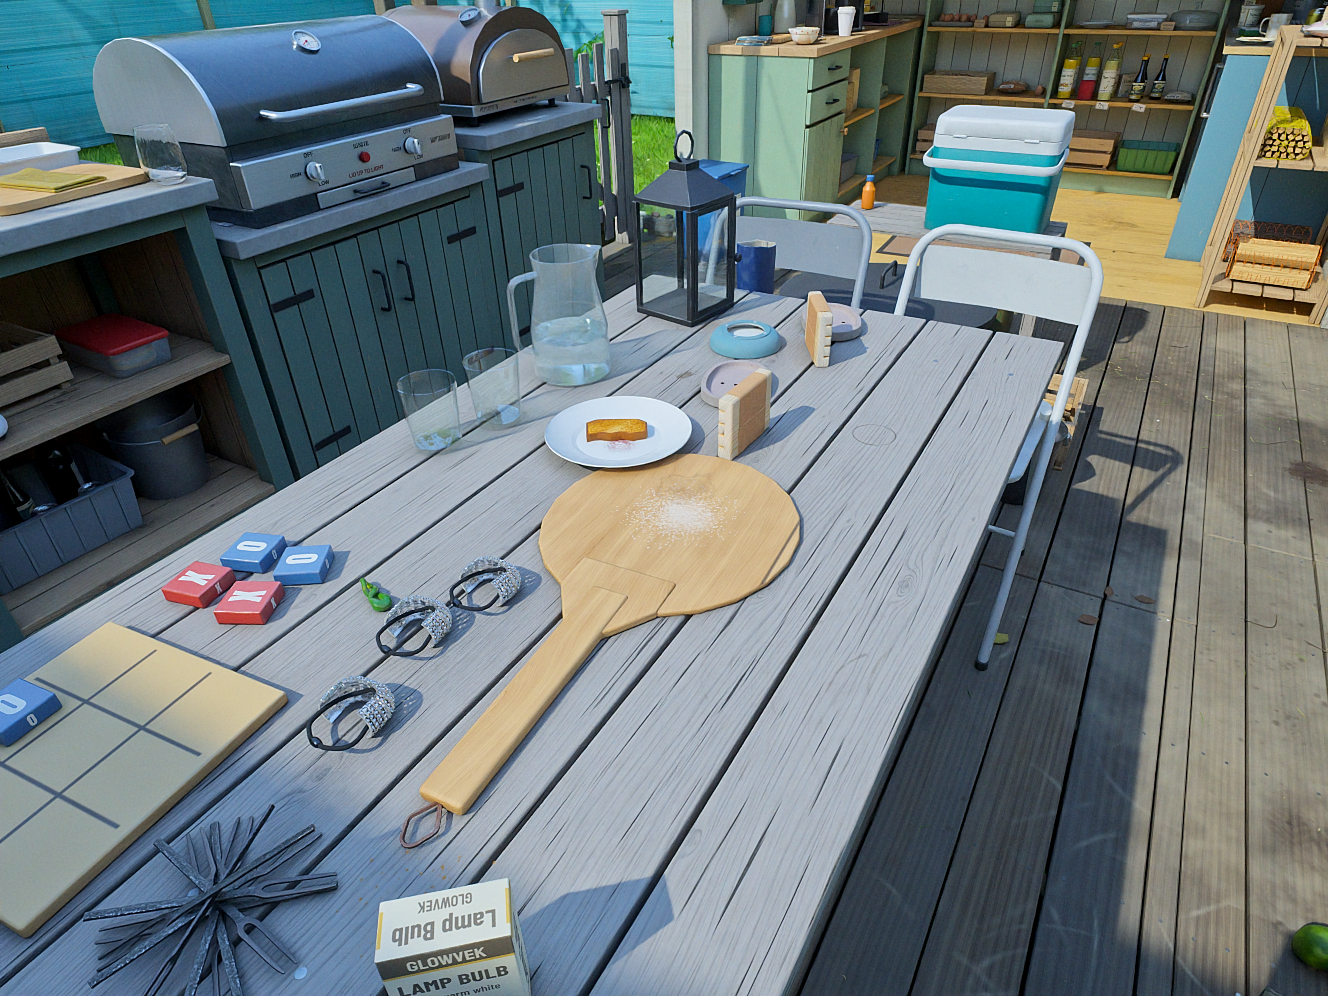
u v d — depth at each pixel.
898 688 0.747
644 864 0.610
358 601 0.866
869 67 4.735
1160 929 1.300
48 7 7.883
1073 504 2.277
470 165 2.537
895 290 2.337
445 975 0.471
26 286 2.090
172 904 0.570
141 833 0.638
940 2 5.134
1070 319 1.744
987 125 2.446
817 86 3.957
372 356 2.401
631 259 4.164
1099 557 2.080
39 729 0.713
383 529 0.974
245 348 2.049
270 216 2.009
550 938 0.566
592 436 1.119
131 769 0.676
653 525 0.953
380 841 0.631
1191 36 4.678
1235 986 1.227
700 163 4.042
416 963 0.459
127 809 0.644
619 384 1.282
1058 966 1.257
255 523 0.991
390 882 0.603
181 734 0.705
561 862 0.613
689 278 1.416
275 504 1.024
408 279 2.398
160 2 8.649
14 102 7.873
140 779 0.667
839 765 0.679
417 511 1.004
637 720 0.724
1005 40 5.127
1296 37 2.946
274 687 0.767
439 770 0.667
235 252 1.934
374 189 2.210
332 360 2.280
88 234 1.680
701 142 4.235
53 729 0.713
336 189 2.147
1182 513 2.232
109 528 2.018
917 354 1.348
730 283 1.510
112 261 2.153
